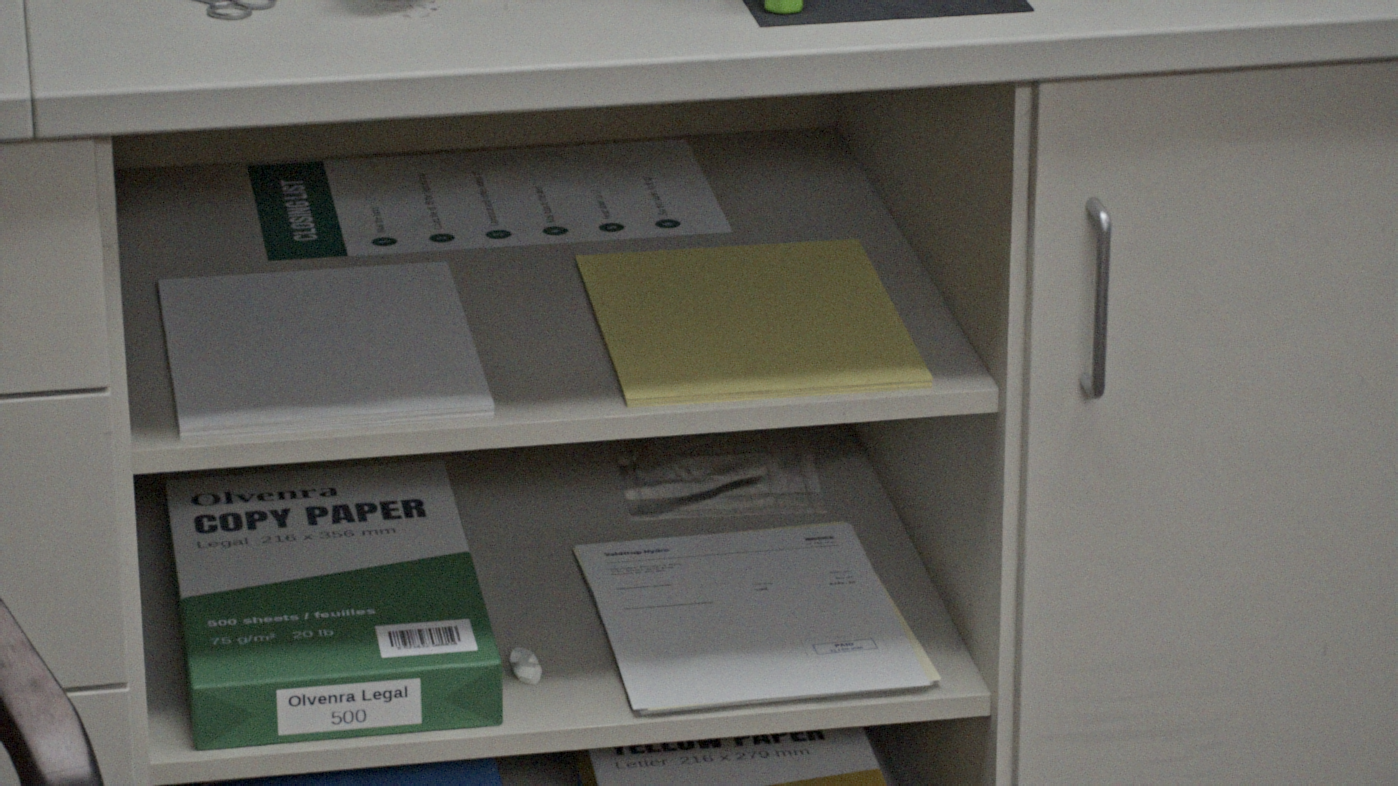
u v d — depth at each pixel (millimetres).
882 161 3232
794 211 3218
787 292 3042
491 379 2910
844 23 2751
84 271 2701
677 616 3083
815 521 3258
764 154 3339
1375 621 2968
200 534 3118
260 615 2990
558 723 2944
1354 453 2912
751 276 3072
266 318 2991
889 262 3116
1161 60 2744
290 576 3050
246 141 3322
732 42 2715
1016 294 2843
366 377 2889
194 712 2896
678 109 3374
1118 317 2840
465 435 2836
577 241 3159
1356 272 2857
